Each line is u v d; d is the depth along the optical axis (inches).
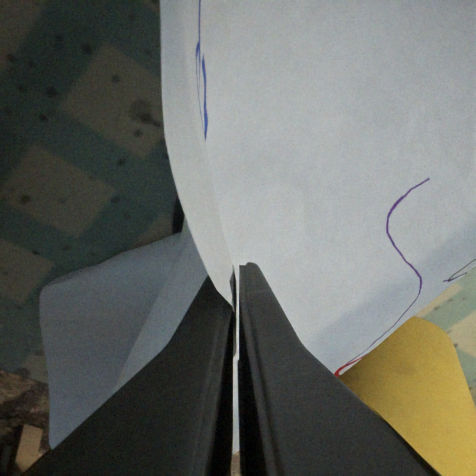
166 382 2.75
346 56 5.91
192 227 2.76
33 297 8.56
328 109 6.14
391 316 7.82
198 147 3.47
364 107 6.25
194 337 3.12
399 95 6.28
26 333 9.06
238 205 6.36
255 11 5.17
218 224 3.75
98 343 9.06
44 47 6.16
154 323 5.35
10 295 8.48
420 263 7.39
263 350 3.06
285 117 6.02
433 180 6.85
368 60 6.00
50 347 8.99
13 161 7.02
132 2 5.96
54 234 7.83
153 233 8.01
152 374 2.79
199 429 2.49
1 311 8.68
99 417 2.49
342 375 9.00
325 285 7.24
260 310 3.44
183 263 5.05
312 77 5.89
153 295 7.55
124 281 7.43
